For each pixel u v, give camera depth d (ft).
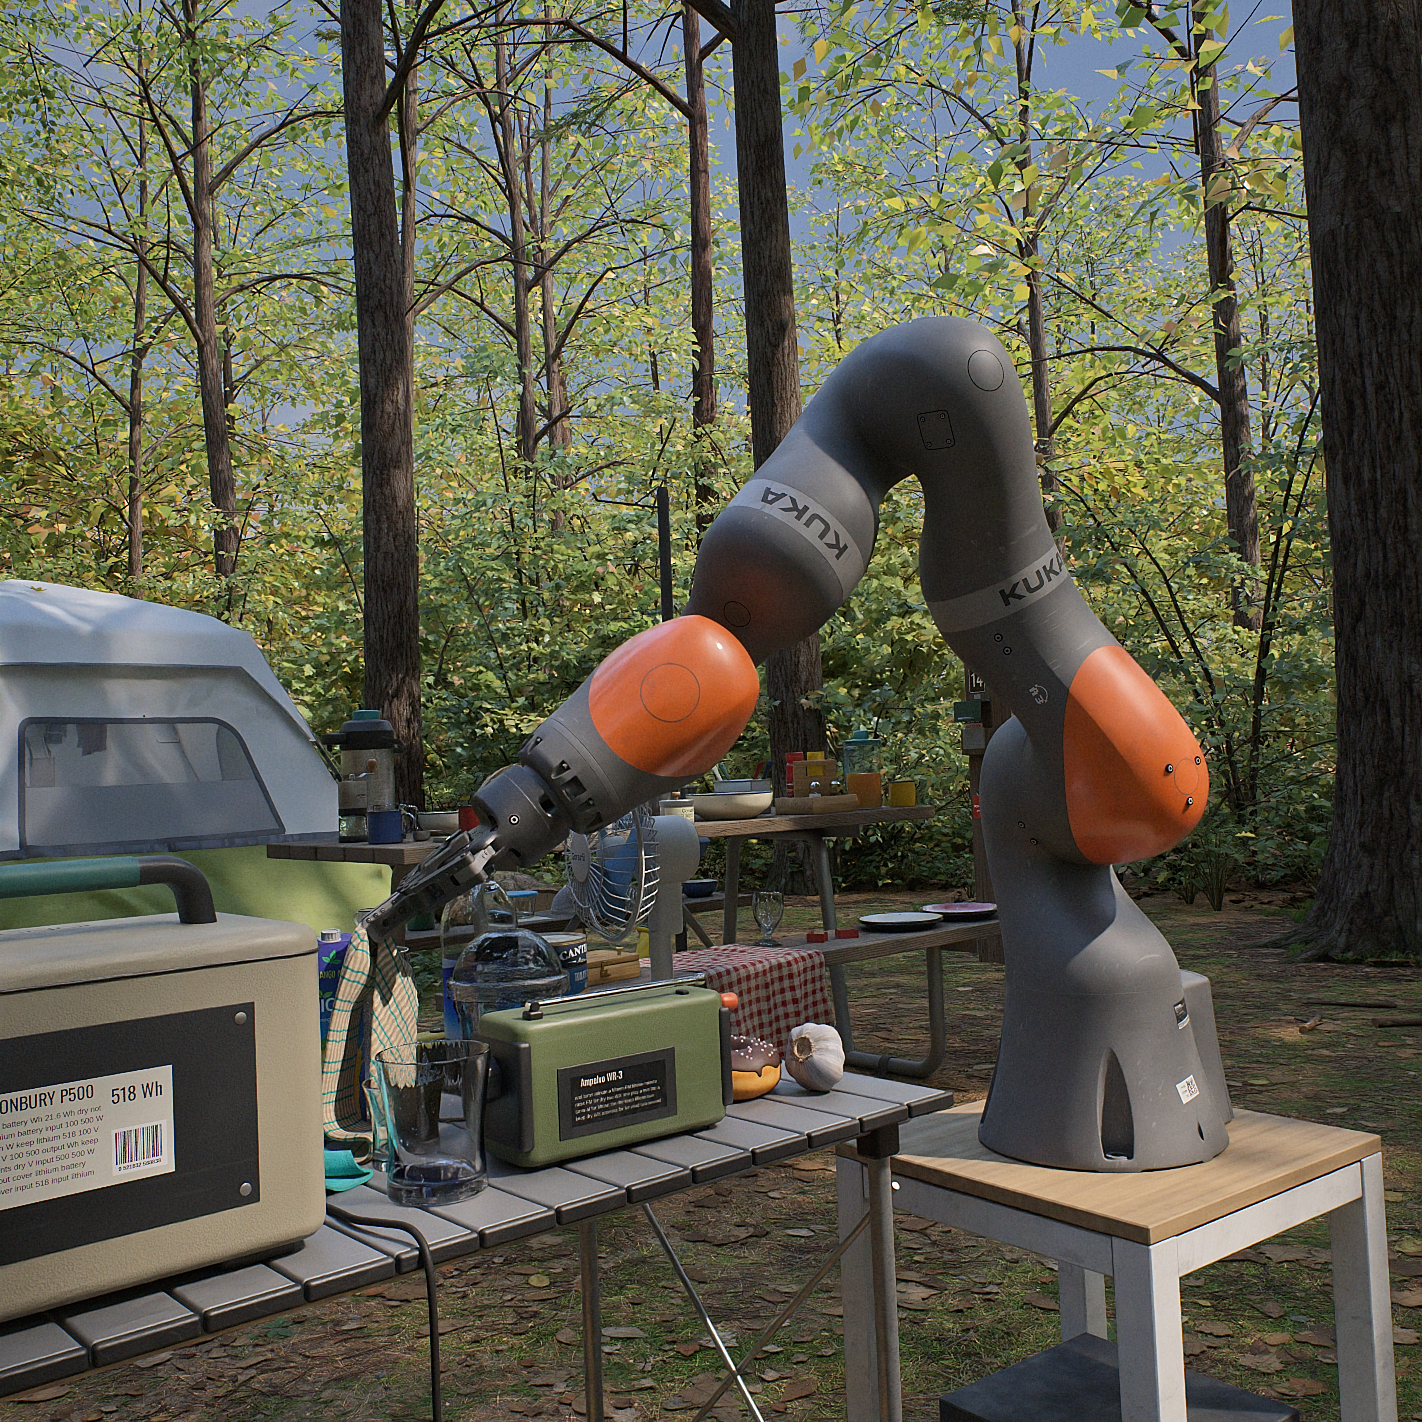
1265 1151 4.334
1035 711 4.299
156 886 22.368
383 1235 2.874
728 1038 3.614
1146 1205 3.874
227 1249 2.656
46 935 2.816
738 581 3.944
